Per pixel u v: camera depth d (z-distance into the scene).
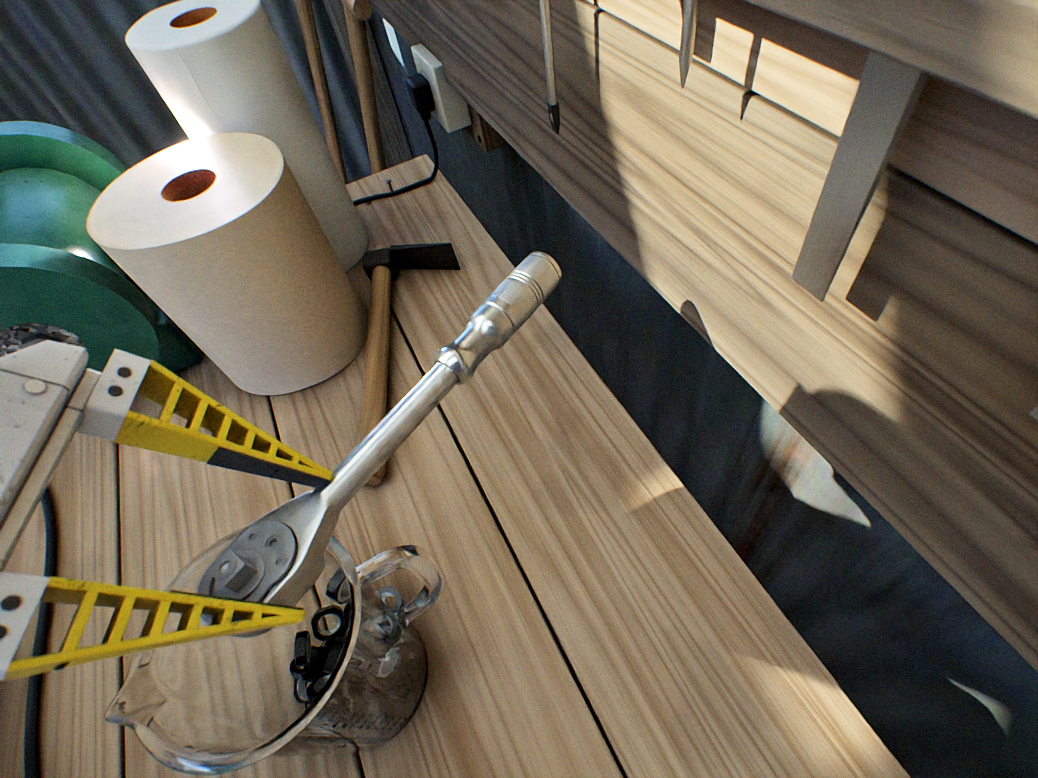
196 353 0.619
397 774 0.370
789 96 0.229
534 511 0.473
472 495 0.488
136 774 0.389
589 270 0.762
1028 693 0.376
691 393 0.654
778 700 0.370
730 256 0.314
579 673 0.394
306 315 0.525
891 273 0.223
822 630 0.593
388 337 0.594
